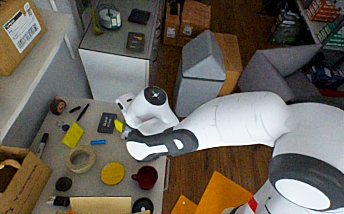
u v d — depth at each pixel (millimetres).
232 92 2561
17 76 545
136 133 567
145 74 1345
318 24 2809
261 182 1975
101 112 1099
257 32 3345
